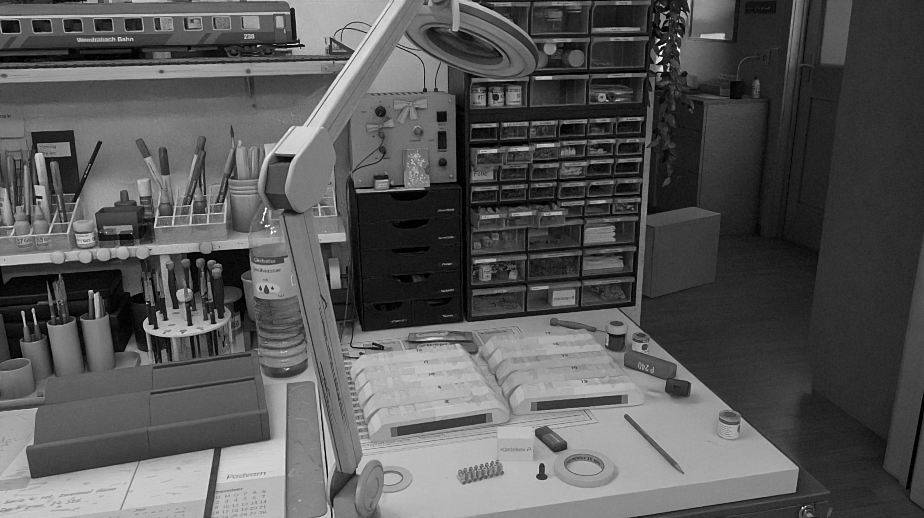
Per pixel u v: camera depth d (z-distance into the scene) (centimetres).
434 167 149.4
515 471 106.3
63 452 106.4
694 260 385.6
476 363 138.7
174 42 131.4
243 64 134.3
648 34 147.8
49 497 102.0
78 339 137.4
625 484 103.0
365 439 114.5
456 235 151.2
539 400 120.4
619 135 152.5
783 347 320.7
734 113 457.8
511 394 124.9
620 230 166.2
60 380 121.4
